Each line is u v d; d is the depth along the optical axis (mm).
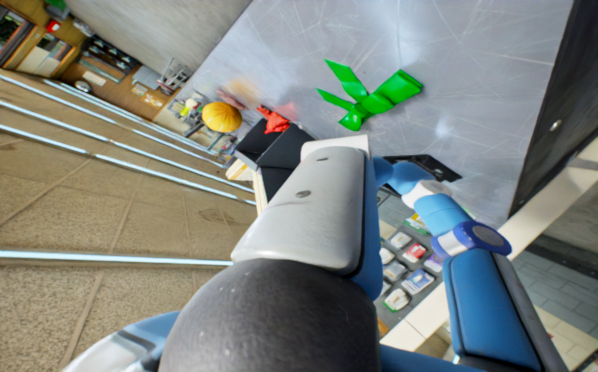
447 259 73
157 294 1363
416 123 204
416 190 97
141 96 8655
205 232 2454
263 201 499
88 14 4409
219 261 1976
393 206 4592
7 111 2848
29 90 4284
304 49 181
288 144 498
